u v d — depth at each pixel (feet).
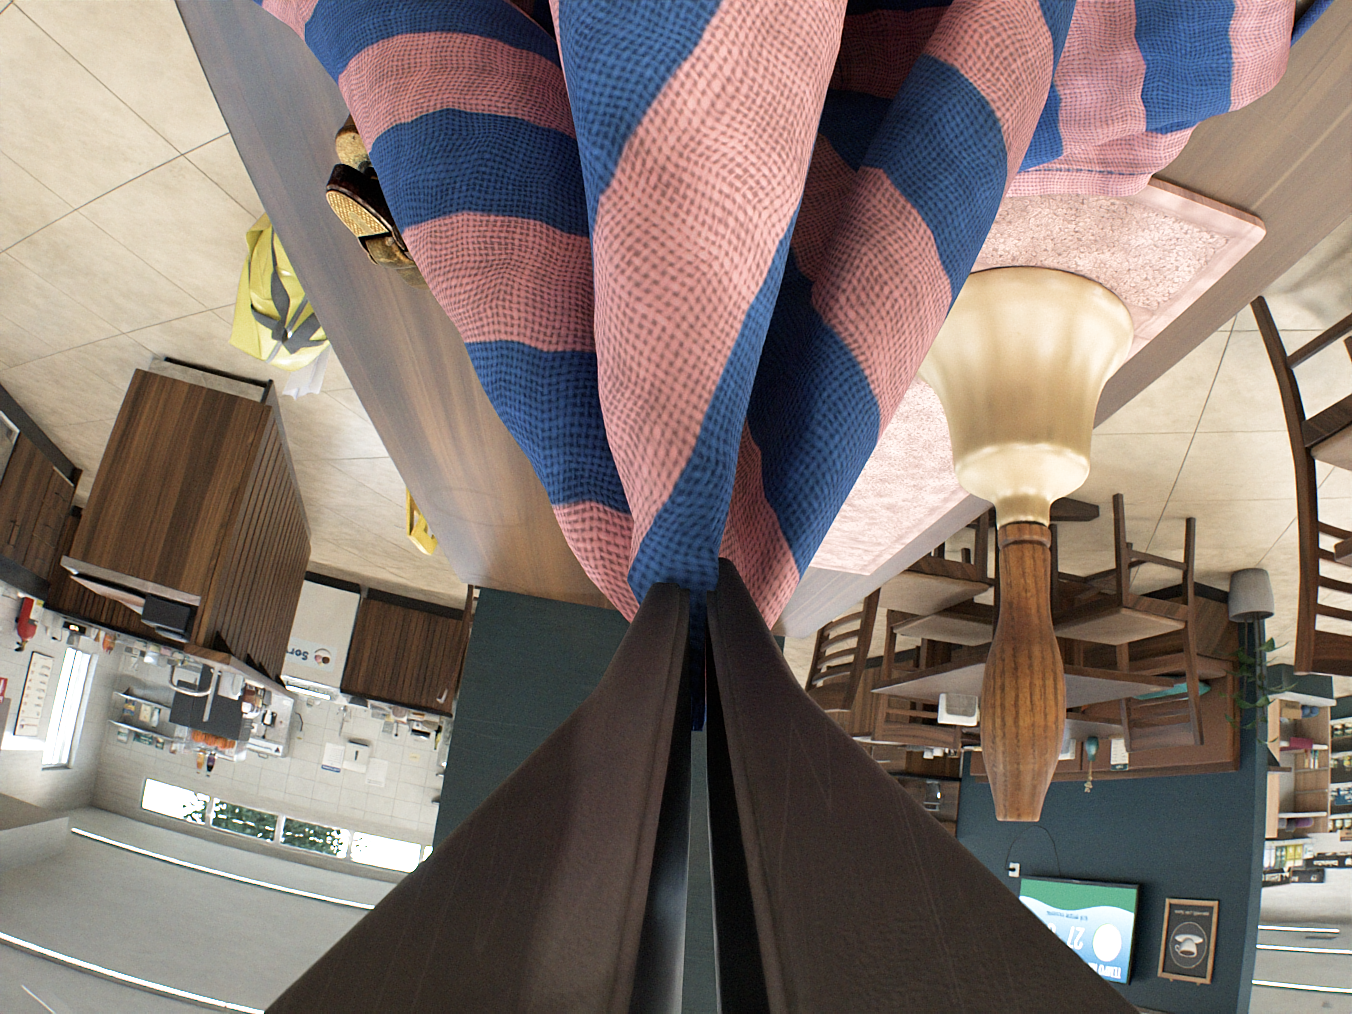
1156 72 0.490
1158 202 0.656
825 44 0.284
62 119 5.310
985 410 0.808
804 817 0.169
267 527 11.281
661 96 0.263
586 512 0.352
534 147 0.414
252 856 24.355
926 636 10.887
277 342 6.317
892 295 0.342
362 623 20.992
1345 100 0.499
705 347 0.274
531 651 2.551
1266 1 0.402
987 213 0.369
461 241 0.395
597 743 0.197
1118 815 13.321
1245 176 0.611
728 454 0.286
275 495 11.287
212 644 9.026
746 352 0.286
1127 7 0.457
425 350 1.161
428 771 28.299
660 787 0.183
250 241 5.891
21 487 12.581
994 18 0.345
